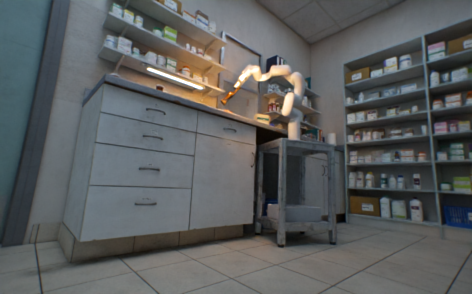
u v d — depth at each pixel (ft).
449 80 7.859
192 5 7.565
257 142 8.385
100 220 3.541
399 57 9.306
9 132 4.643
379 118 8.615
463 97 7.767
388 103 9.114
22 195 4.425
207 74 7.719
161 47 6.383
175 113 4.576
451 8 8.442
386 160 8.380
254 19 9.645
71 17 5.266
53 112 4.875
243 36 9.090
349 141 9.378
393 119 8.526
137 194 3.944
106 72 5.633
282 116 9.481
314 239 5.939
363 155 9.728
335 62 11.384
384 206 8.109
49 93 4.832
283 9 10.207
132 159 3.943
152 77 6.413
